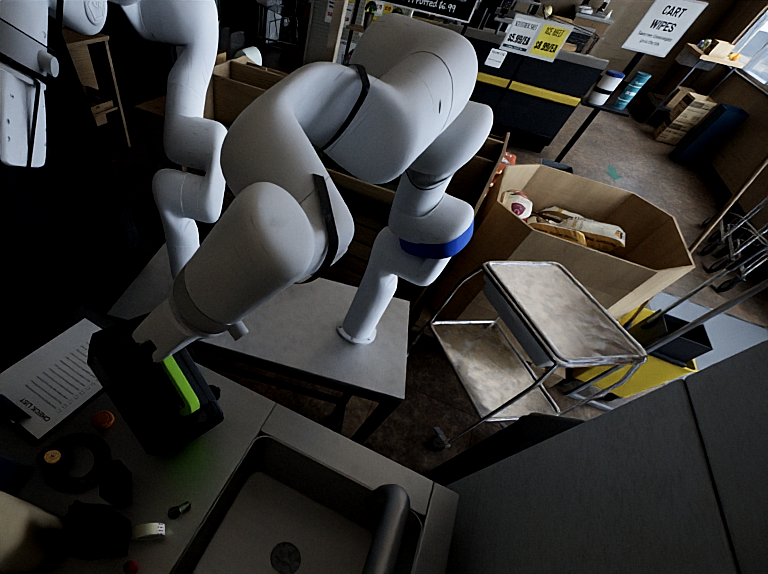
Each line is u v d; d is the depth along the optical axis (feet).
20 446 2.053
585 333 3.910
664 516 1.177
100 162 2.521
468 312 6.427
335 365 2.898
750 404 1.101
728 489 1.047
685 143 15.486
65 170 2.316
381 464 2.241
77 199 2.494
